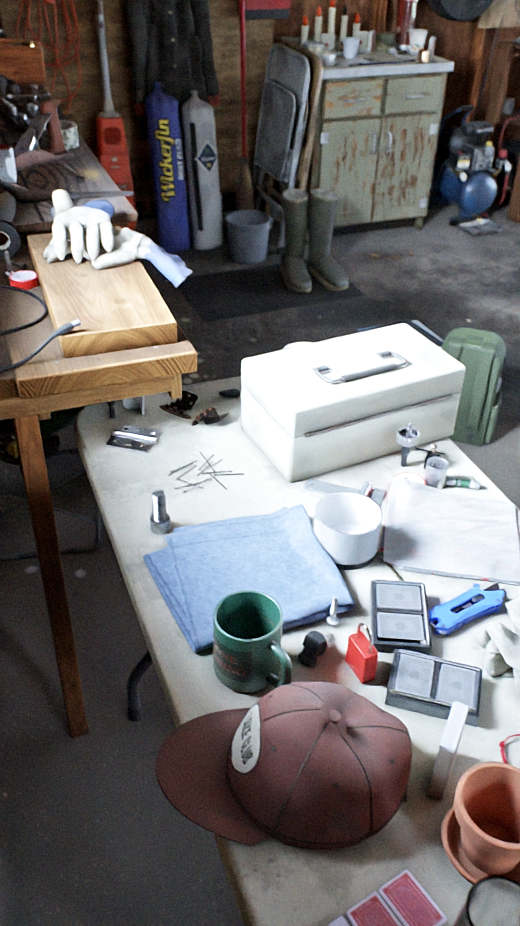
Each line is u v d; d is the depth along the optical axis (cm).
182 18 359.5
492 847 76.0
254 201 433.8
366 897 79.7
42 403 130.5
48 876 154.7
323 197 366.4
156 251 153.1
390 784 83.5
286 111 373.2
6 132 219.3
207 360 314.5
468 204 427.1
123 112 383.7
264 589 110.8
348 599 107.9
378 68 371.2
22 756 174.9
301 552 116.2
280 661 93.2
